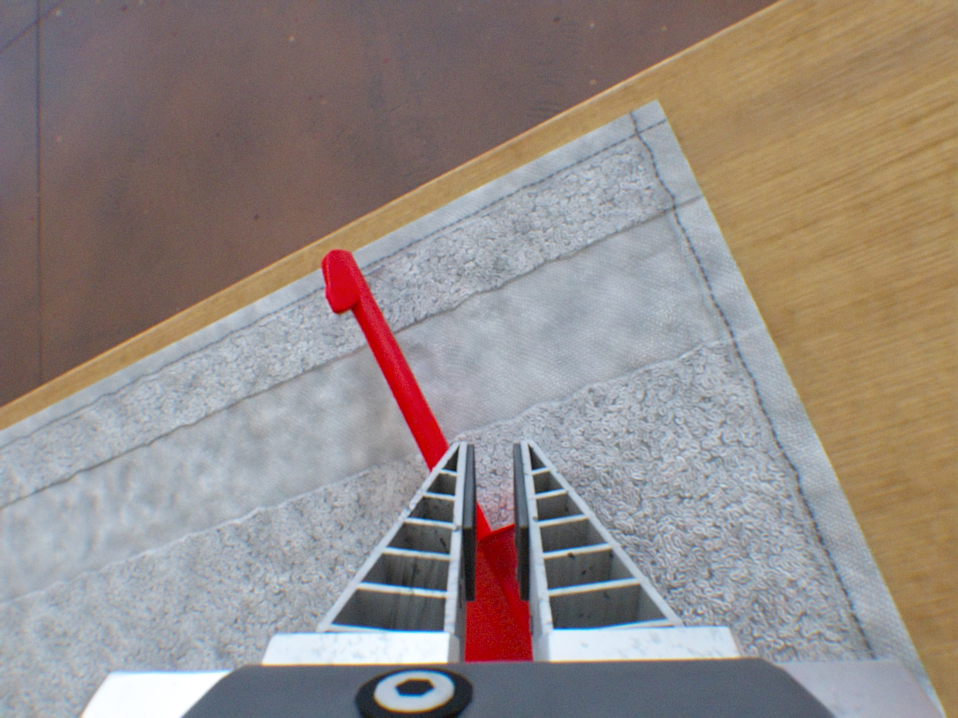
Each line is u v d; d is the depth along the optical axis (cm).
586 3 127.1
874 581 13.1
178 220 164.0
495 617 14.3
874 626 12.9
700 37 115.1
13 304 187.1
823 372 14.7
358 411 19.3
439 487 13.5
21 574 24.1
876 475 13.8
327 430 19.7
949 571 12.9
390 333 18.1
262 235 149.9
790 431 14.4
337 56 153.5
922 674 12.4
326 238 22.1
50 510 24.2
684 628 8.4
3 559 24.7
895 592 13.2
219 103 168.2
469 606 14.9
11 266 192.3
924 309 14.2
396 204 21.1
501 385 17.6
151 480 22.3
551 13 130.1
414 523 11.7
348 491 18.8
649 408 15.8
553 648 8.2
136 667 20.7
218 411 21.7
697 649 8.1
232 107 165.5
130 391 23.8
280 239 147.2
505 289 18.2
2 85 222.0
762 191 16.3
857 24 16.2
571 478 16.2
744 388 15.0
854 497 13.9
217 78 171.1
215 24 177.2
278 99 158.7
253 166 156.8
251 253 150.1
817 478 13.9
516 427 17.1
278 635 8.6
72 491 23.9
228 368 22.0
